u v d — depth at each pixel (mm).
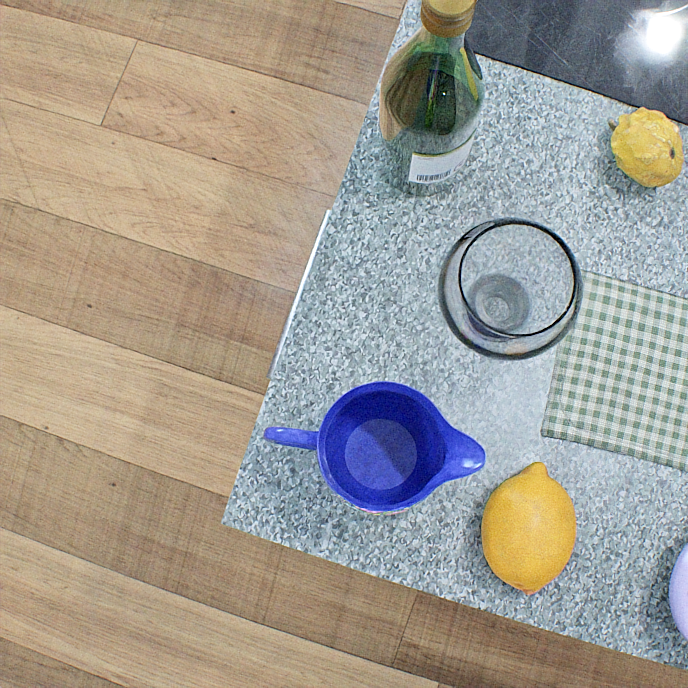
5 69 1886
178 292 1811
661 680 1693
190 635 1715
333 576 1729
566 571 829
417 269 871
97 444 1769
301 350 861
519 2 907
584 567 830
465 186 883
